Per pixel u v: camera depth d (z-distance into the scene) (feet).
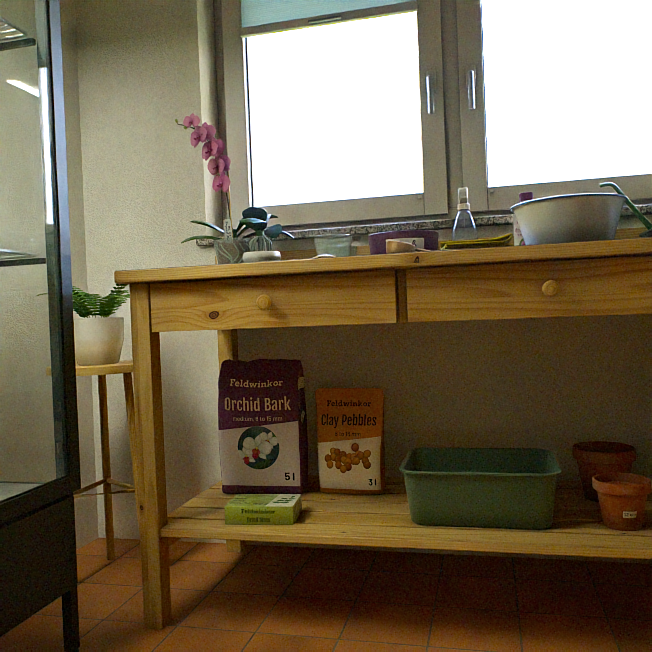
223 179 6.162
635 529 4.631
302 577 6.015
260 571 6.199
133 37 7.156
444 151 6.746
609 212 4.555
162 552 5.131
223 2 7.293
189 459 7.101
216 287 4.934
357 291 4.674
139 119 7.160
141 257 7.189
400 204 6.866
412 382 6.502
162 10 7.067
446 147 6.808
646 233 4.829
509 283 4.421
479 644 4.678
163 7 7.063
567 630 4.829
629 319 6.010
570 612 5.112
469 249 4.373
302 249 6.746
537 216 4.661
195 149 7.008
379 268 4.552
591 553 4.350
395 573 6.021
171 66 7.055
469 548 4.542
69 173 7.111
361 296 4.668
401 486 6.079
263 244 5.374
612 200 4.536
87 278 7.356
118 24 7.197
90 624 5.238
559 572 5.894
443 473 4.802
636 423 6.014
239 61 7.262
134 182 7.190
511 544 4.475
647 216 5.955
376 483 5.782
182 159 7.047
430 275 4.547
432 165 6.778
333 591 5.681
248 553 6.690
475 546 4.532
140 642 4.908
